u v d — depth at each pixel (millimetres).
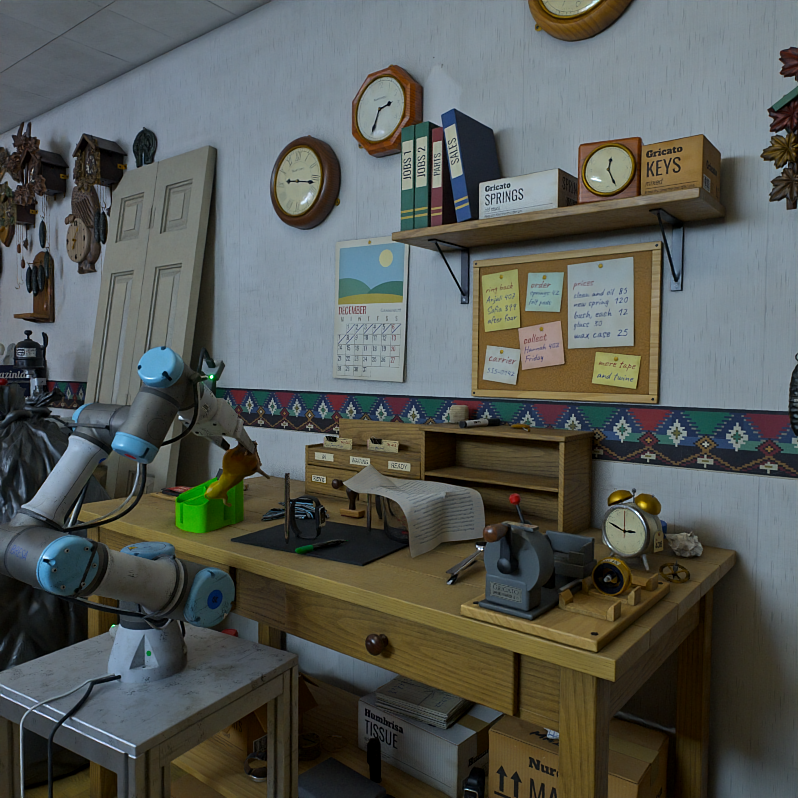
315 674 2101
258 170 2199
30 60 2569
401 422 1861
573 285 1527
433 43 1758
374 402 1919
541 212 1375
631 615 940
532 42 1584
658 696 1447
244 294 2261
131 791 919
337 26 1966
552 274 1558
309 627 1187
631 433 1466
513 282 1622
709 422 1367
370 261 1906
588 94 1504
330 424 2030
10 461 1792
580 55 1513
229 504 1324
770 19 1279
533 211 1387
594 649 846
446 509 1329
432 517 1299
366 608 1102
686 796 1339
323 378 2042
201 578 1033
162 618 1103
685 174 1229
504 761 1340
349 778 1419
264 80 2168
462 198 1499
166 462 2232
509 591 931
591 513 1528
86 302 2919
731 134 1327
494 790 1355
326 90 2000
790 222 1268
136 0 2138
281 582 1255
